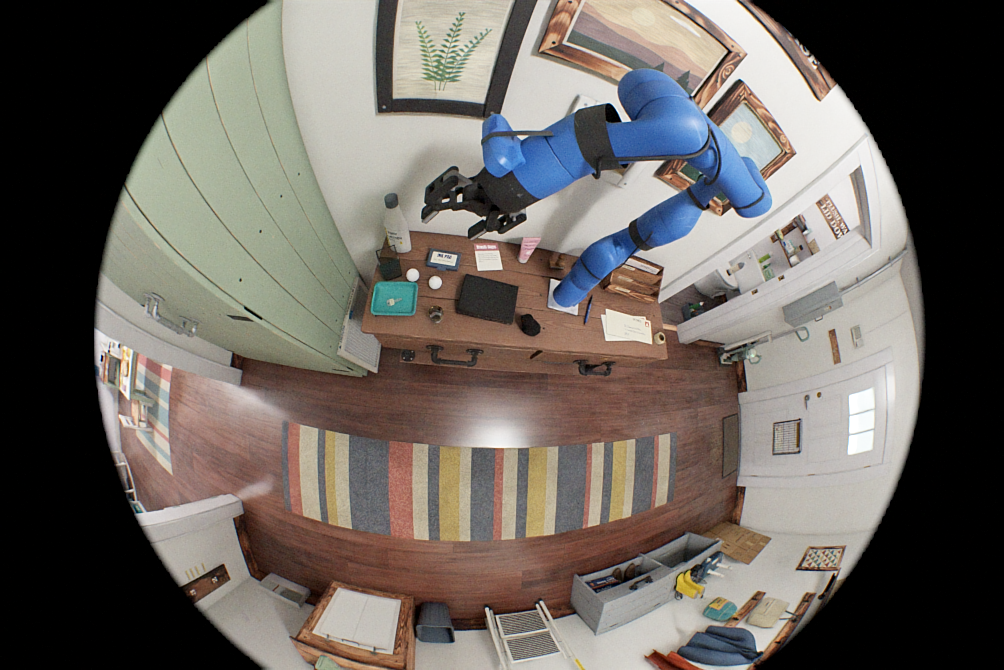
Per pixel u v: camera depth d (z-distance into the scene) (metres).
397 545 1.129
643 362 1.034
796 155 0.253
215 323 0.430
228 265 0.291
